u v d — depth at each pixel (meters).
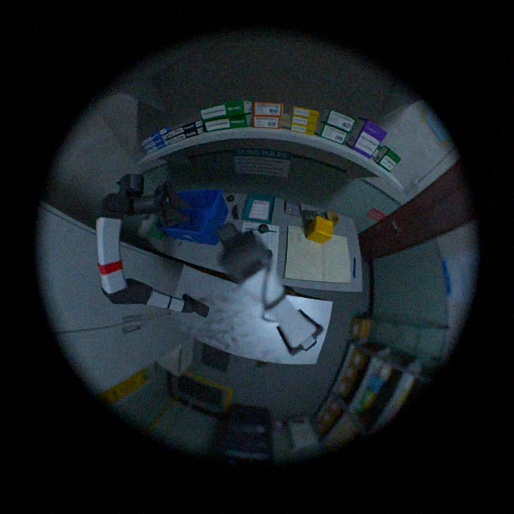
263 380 0.746
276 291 0.159
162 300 0.257
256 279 0.158
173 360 0.645
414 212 0.245
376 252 0.911
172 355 0.715
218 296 0.505
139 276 0.342
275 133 0.161
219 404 0.493
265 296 0.147
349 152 0.141
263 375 0.783
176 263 0.645
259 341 0.416
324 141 0.151
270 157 0.395
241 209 0.611
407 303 0.419
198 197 0.512
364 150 0.140
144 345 0.270
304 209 0.564
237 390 0.660
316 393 0.545
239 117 0.157
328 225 0.435
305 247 0.505
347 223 0.572
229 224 0.221
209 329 0.436
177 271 0.652
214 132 0.185
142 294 0.172
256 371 0.813
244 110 0.136
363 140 0.118
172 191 0.240
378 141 0.094
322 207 0.621
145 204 0.176
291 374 0.766
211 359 0.865
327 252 0.492
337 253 0.488
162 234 0.525
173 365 0.571
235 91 0.129
